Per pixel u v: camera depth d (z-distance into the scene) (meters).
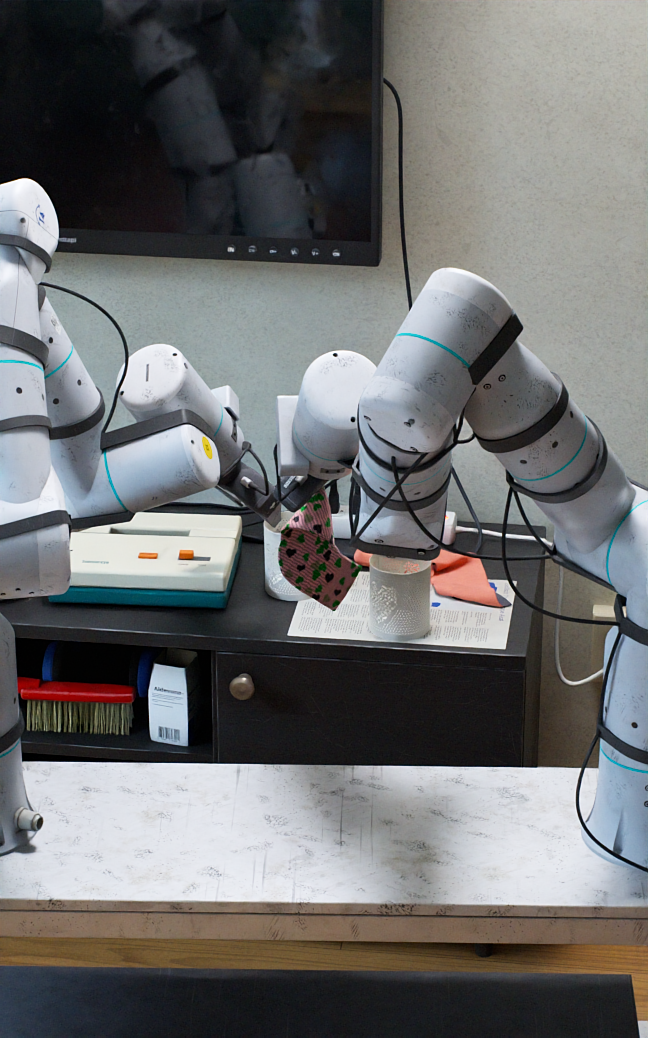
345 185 3.779
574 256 3.879
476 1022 3.346
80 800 3.318
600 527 3.060
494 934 3.125
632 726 3.124
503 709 3.683
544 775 3.372
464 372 2.835
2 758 3.177
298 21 3.692
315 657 3.693
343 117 3.739
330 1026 3.339
